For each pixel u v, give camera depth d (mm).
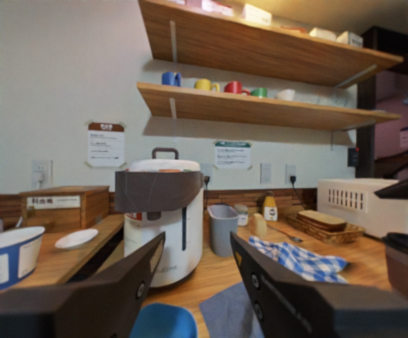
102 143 517
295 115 530
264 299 61
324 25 701
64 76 493
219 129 609
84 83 505
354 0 597
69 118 497
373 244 397
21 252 204
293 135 686
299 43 475
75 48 499
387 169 1832
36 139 479
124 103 533
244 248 80
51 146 488
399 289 216
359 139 748
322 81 678
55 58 487
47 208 355
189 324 166
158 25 420
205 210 569
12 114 465
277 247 320
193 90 385
